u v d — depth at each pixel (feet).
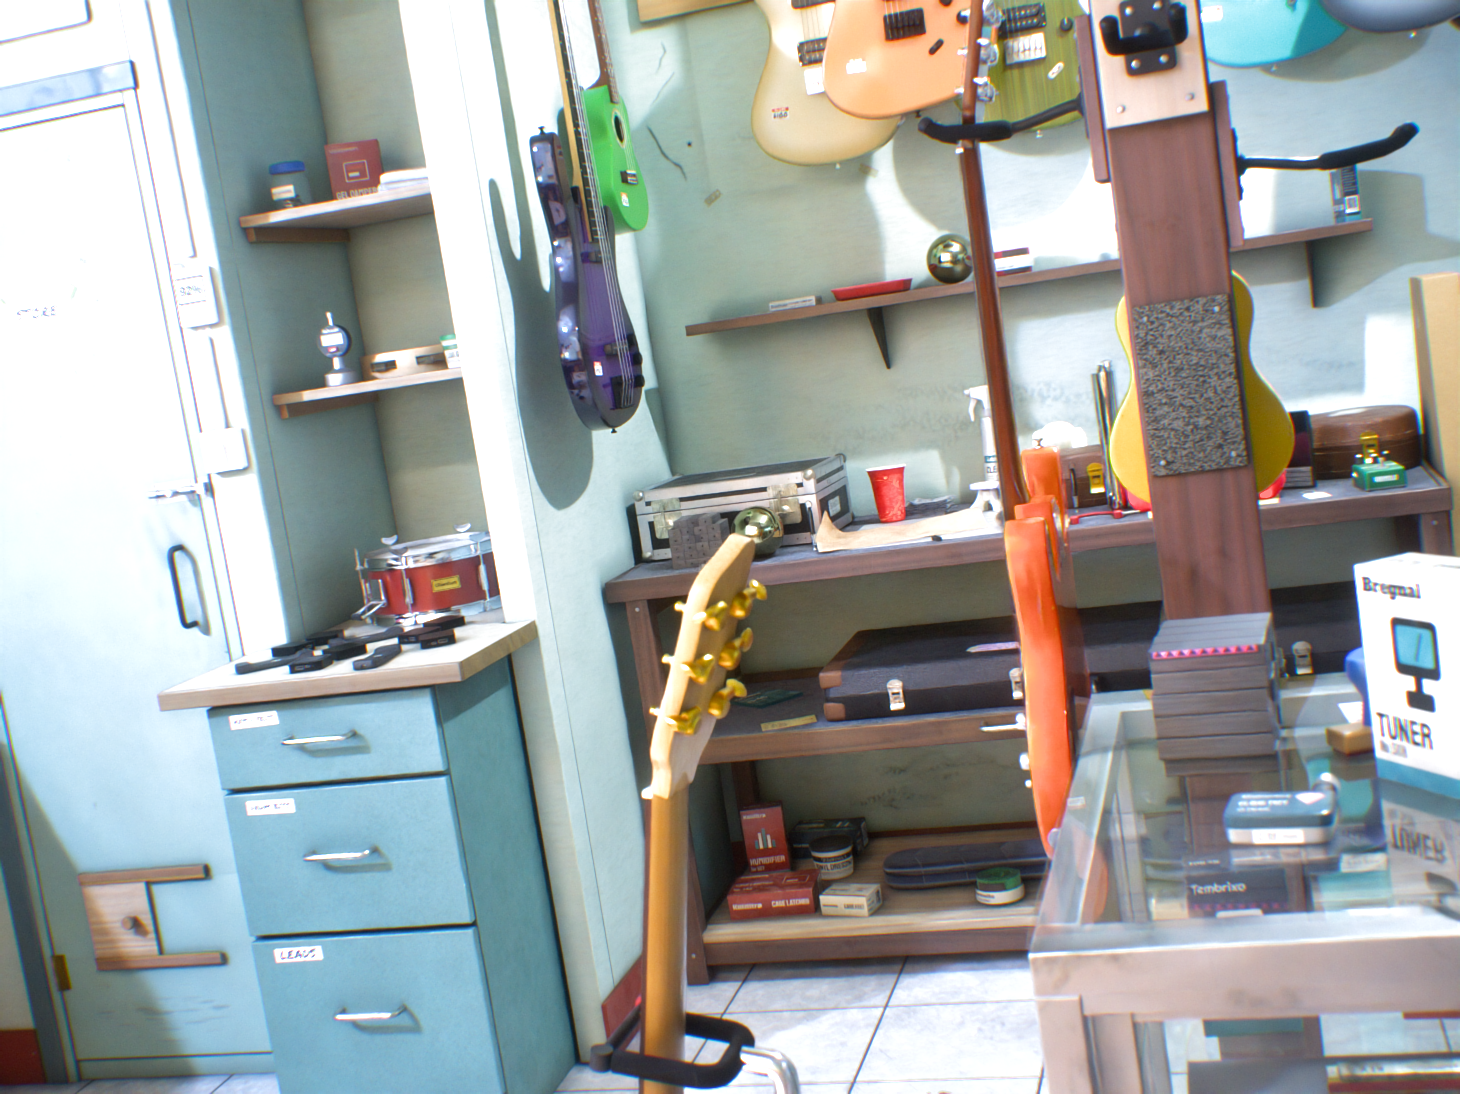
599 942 10.405
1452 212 11.161
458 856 9.301
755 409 12.530
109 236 10.367
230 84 10.610
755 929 11.261
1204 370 6.146
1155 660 3.969
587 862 10.367
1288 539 11.731
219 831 10.819
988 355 6.450
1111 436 6.832
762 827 12.176
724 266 12.424
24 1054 11.437
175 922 11.007
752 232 12.334
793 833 12.538
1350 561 11.652
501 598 10.098
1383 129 11.187
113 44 10.172
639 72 12.361
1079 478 11.053
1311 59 11.231
